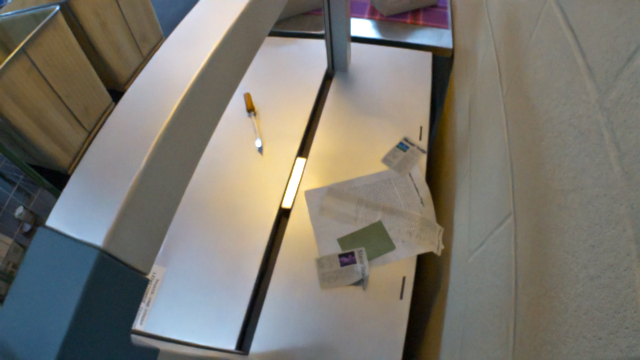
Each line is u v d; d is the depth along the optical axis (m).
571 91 0.282
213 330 0.620
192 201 0.781
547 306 0.267
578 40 0.268
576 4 0.269
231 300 0.652
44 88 1.394
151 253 0.226
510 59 0.481
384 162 0.803
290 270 0.680
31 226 1.449
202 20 0.296
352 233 0.713
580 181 0.252
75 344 0.153
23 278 0.165
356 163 0.808
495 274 0.423
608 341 0.171
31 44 1.248
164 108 0.234
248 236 0.725
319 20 1.142
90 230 0.183
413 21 1.111
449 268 0.700
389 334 0.599
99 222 0.186
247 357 0.549
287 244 0.711
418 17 1.124
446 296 0.671
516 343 0.309
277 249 0.737
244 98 0.922
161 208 0.232
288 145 0.849
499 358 0.339
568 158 0.279
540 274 0.297
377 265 0.673
